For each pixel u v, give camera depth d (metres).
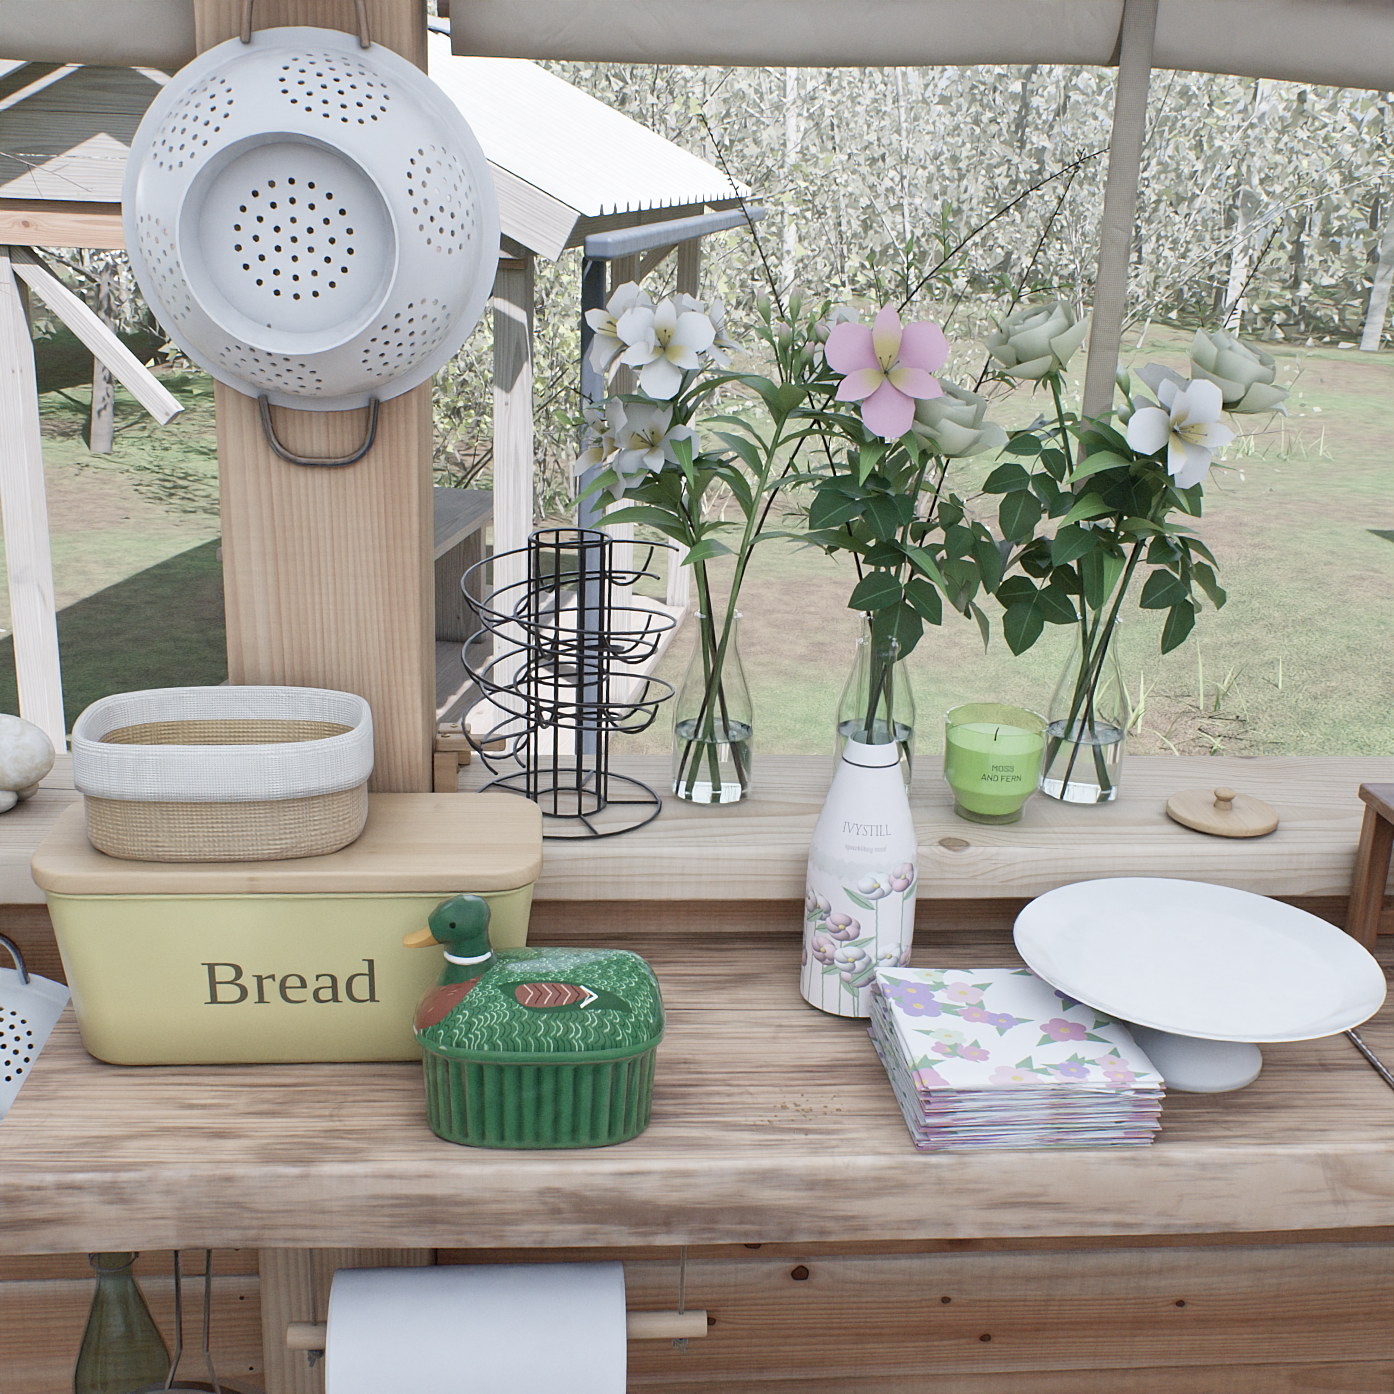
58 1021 1.273
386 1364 1.255
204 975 1.184
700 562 1.407
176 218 1.041
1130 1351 1.648
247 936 1.175
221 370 1.197
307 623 1.267
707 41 1.274
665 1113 1.181
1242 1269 1.630
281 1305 1.448
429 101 1.146
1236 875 1.411
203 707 1.255
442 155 1.115
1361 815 1.485
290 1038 1.212
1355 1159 1.173
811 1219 1.145
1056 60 1.323
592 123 7.047
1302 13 1.305
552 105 6.856
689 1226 1.138
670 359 1.277
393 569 1.260
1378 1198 1.186
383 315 1.106
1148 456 1.360
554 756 1.392
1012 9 1.286
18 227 5.067
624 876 1.359
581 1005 1.107
